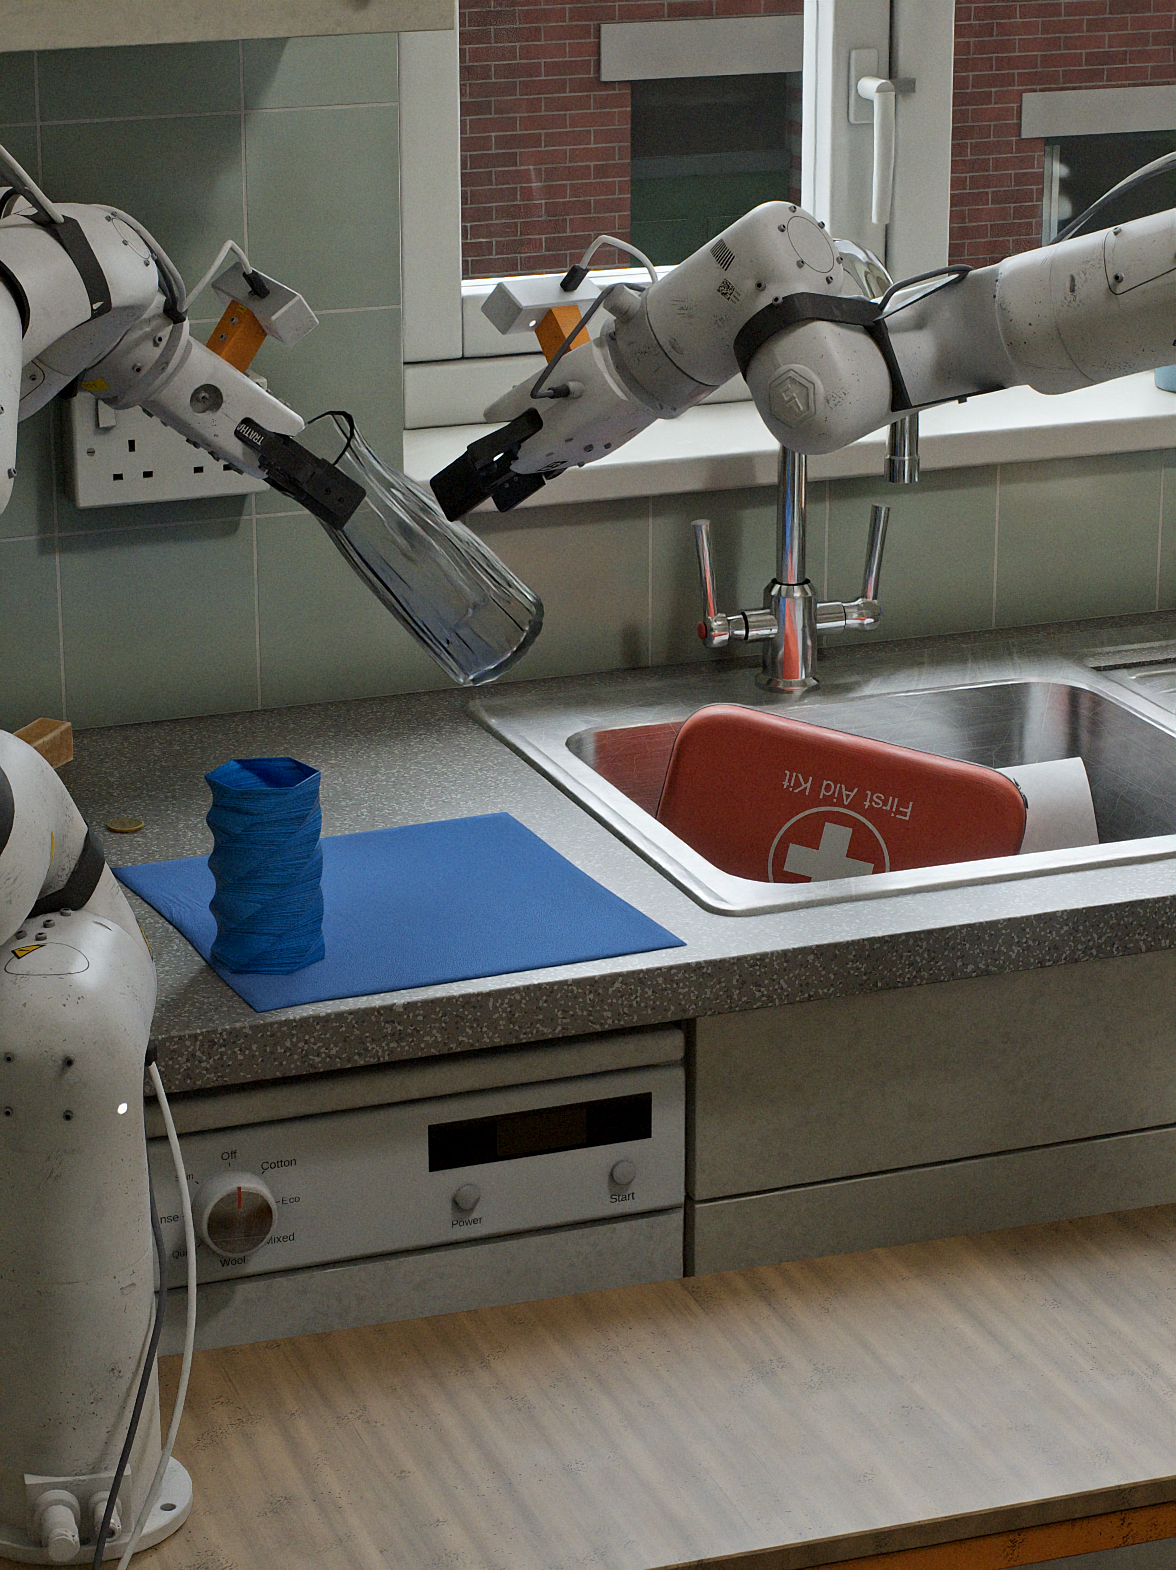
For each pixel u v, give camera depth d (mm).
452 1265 2389
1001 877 2486
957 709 2910
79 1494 1961
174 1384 2156
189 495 2746
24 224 2111
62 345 2185
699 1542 1983
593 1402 2134
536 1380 2160
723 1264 2465
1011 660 2970
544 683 2921
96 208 2189
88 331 2183
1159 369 3121
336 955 2355
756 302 2241
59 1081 1882
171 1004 2278
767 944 2373
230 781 2338
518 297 2342
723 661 2978
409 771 2712
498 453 2351
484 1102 2359
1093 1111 2535
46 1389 1945
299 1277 2353
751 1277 2288
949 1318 2234
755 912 2426
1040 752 2937
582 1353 2192
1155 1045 2537
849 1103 2463
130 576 2788
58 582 2770
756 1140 2446
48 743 2705
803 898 2442
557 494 2867
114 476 2735
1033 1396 2139
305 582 2839
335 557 2842
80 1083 1885
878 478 2986
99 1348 1944
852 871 2659
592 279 3047
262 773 2349
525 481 2443
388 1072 2334
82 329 2181
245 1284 2340
